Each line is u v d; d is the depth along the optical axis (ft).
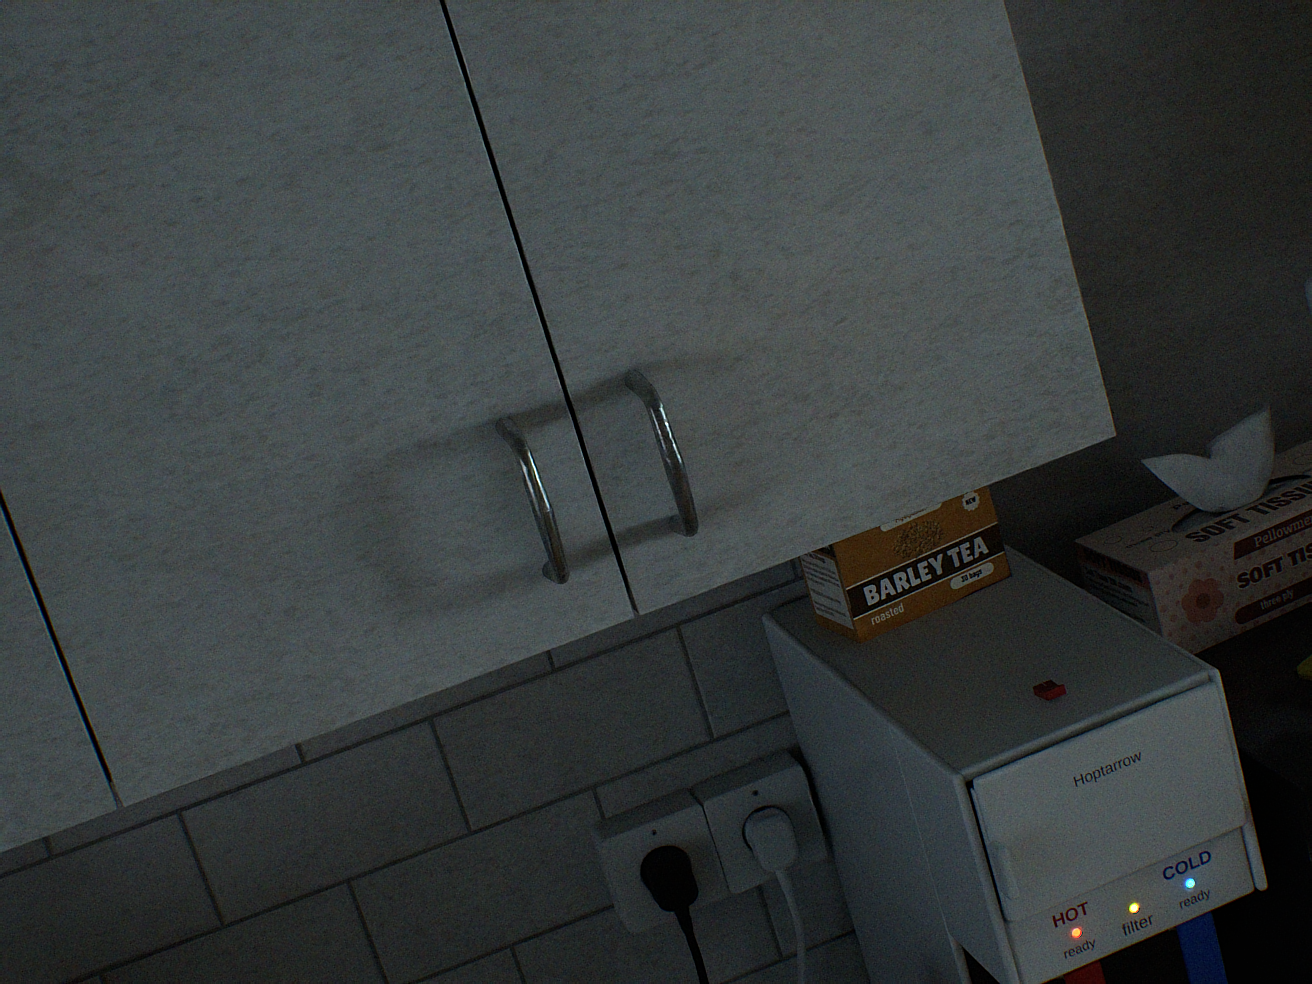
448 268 4.992
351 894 6.335
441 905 6.405
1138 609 6.177
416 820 6.338
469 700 6.308
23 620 4.916
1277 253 6.672
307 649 5.082
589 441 5.145
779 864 6.408
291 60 4.823
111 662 4.981
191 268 4.858
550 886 6.472
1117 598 6.268
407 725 6.279
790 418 5.248
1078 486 6.661
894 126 5.172
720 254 5.133
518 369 5.074
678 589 5.264
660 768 6.482
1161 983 5.867
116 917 6.186
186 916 6.233
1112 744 5.213
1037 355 5.365
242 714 5.075
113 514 4.920
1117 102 6.459
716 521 5.254
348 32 4.841
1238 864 5.423
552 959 6.518
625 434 5.162
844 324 5.235
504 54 4.930
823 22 5.085
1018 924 5.307
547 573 5.128
